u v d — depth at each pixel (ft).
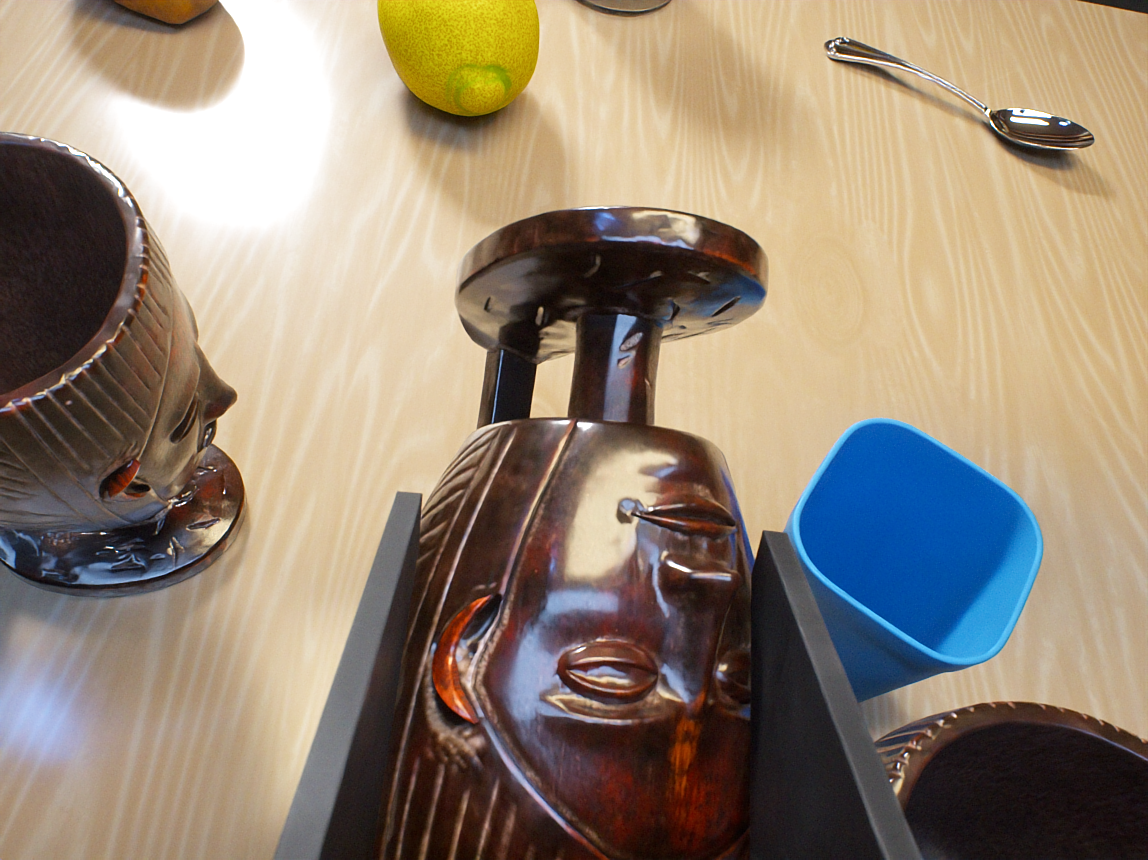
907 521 0.957
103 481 0.759
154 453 0.780
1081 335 1.460
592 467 0.537
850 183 1.569
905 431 0.882
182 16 1.468
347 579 1.047
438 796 0.486
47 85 1.386
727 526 0.550
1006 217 1.588
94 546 0.981
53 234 0.829
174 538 1.002
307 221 1.326
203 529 1.016
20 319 0.877
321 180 1.373
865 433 0.886
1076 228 1.604
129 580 0.978
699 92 1.637
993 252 1.534
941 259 1.503
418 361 1.225
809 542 1.041
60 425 0.663
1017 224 1.583
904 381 1.347
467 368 1.232
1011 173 1.658
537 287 0.611
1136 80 1.896
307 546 1.061
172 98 1.415
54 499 0.733
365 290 1.275
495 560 0.518
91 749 0.911
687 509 0.530
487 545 0.525
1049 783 0.718
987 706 0.625
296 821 0.316
